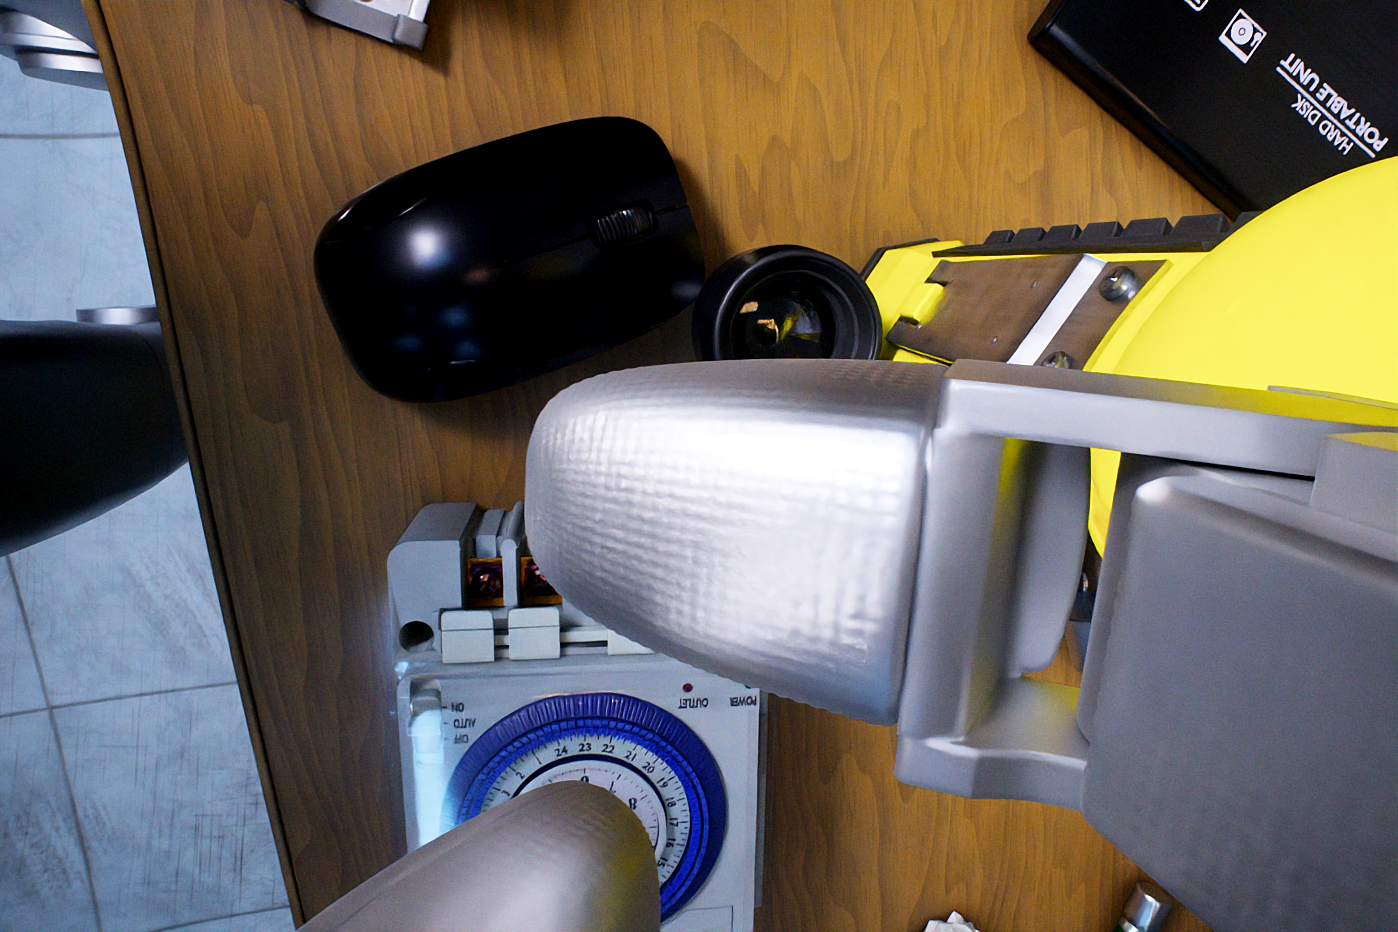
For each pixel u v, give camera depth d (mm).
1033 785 57
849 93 256
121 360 410
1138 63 253
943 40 256
